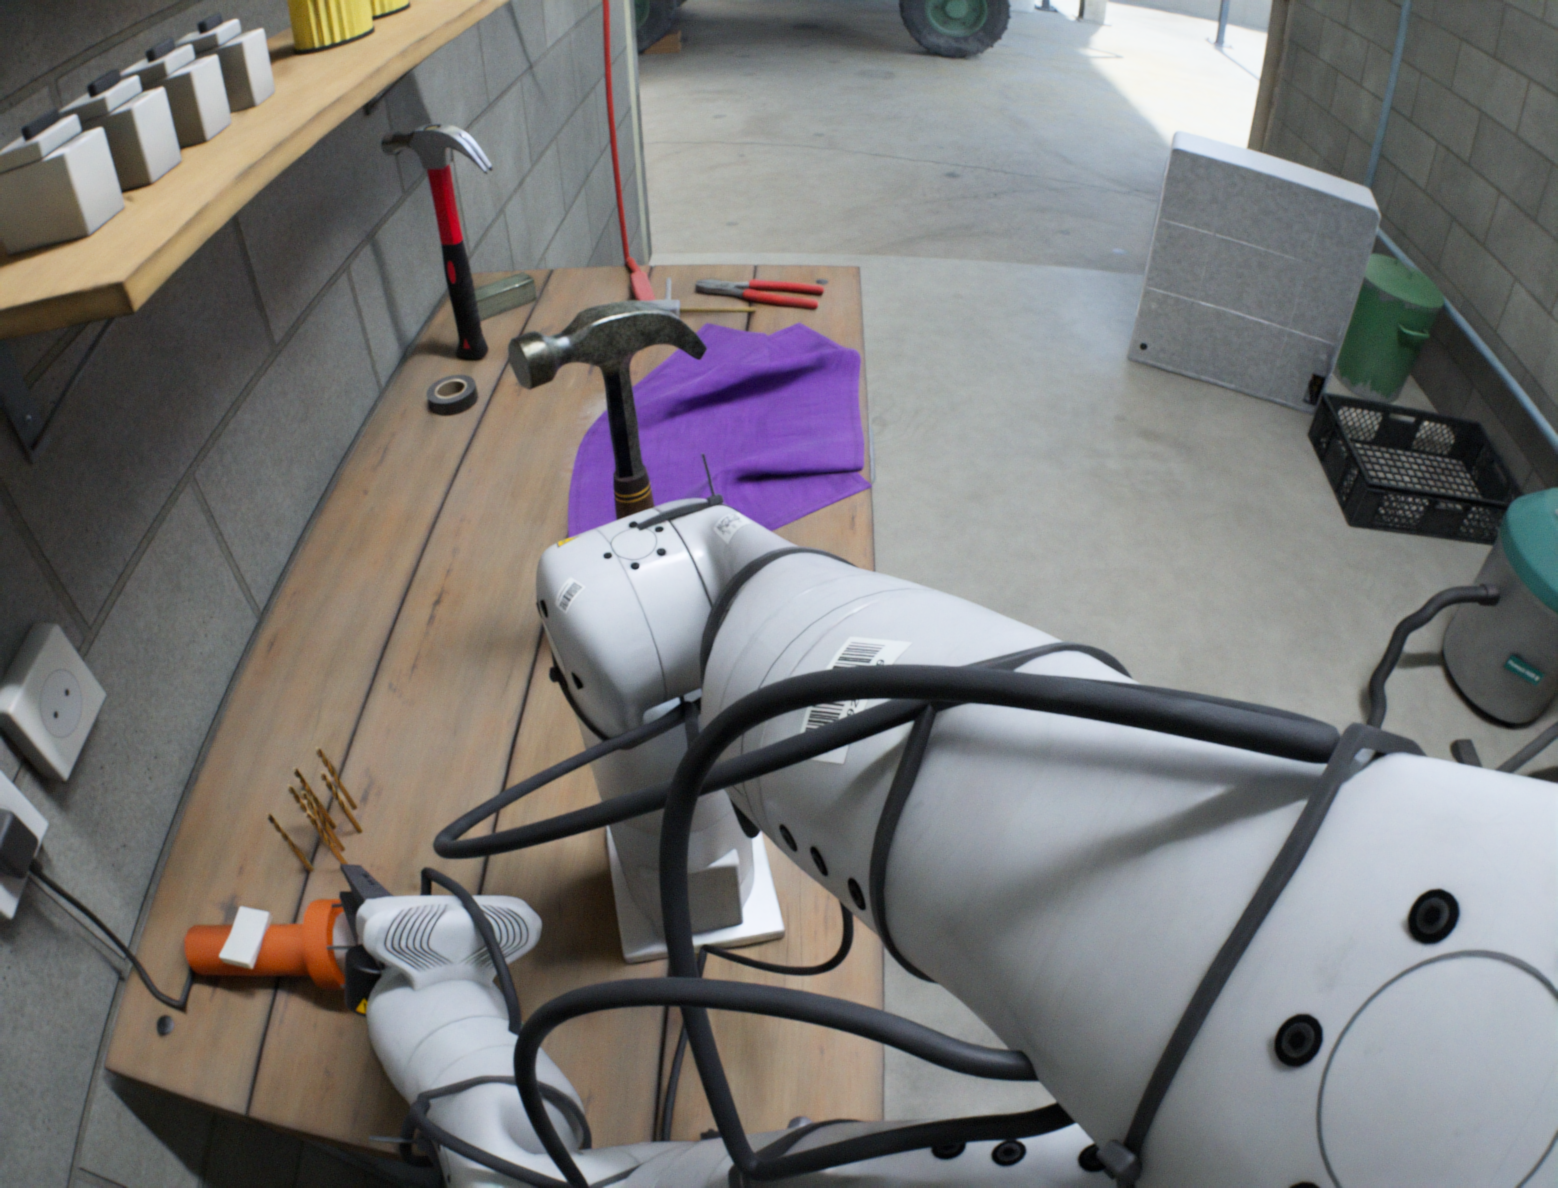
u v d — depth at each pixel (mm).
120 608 661
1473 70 2026
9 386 498
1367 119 2745
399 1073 375
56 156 356
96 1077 553
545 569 438
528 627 868
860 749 218
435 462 1041
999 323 2799
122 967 621
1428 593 2011
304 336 953
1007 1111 1277
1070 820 159
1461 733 1717
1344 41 2772
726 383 1065
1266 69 3549
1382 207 2764
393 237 1155
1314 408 2494
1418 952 94
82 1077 535
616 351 635
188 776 758
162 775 716
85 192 381
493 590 901
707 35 5509
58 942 543
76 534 598
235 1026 587
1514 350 2116
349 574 919
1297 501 2242
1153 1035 123
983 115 4272
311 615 880
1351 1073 92
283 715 794
